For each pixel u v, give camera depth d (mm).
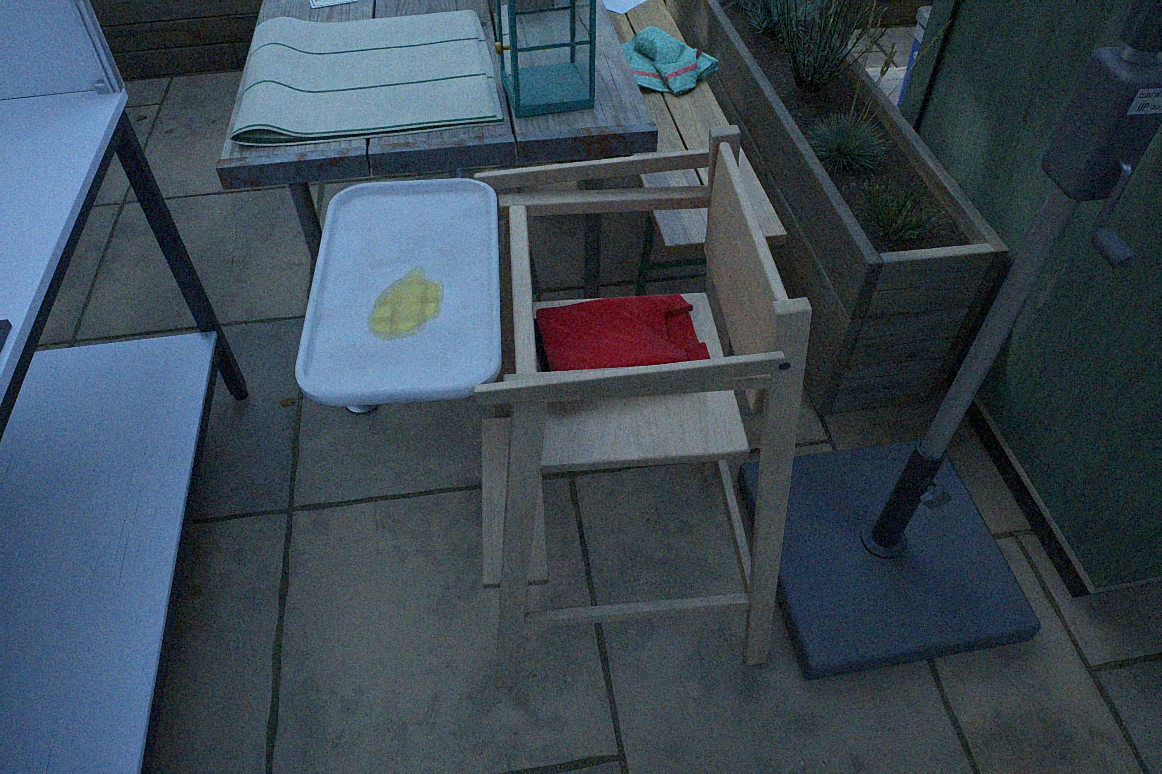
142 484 1462
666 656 1496
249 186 1233
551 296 2148
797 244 1877
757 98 2017
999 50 1570
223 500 1712
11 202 1132
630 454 1079
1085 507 1483
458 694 1444
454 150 1247
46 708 1188
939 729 1407
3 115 1293
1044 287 1529
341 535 1658
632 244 2295
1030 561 1638
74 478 1468
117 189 2460
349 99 1326
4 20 1236
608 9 2266
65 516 1413
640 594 1578
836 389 1814
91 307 2103
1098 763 1367
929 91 1823
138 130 2685
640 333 1180
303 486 1738
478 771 1356
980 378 1206
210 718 1407
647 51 2007
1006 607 1492
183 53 2884
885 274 1565
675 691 1452
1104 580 1453
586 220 1604
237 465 1773
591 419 1118
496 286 989
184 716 1408
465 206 1119
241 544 1641
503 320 1324
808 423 1869
